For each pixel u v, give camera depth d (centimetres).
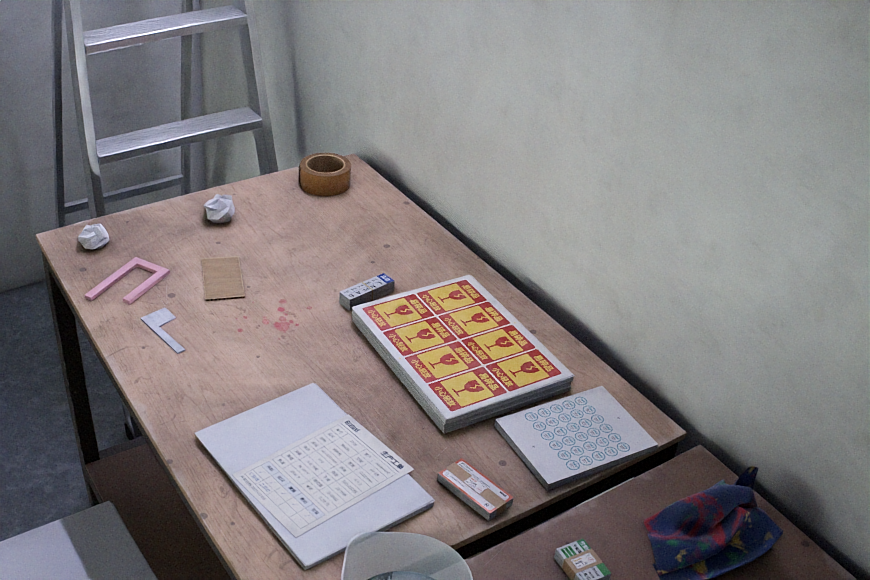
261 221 197.6
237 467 142.1
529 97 170.6
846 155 120.1
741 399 148.0
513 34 169.1
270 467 142.5
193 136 229.6
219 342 166.2
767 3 123.2
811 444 138.2
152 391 155.0
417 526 137.2
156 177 307.8
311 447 146.5
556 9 158.1
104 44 210.9
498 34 172.5
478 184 190.9
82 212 298.9
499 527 139.3
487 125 183.1
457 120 190.7
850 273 124.7
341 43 219.9
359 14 209.9
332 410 153.5
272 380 159.5
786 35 122.3
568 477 145.1
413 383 158.0
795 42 121.5
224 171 302.2
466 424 154.2
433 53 191.0
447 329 168.8
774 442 144.4
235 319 171.6
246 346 165.9
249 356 163.9
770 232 134.5
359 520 135.9
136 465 221.8
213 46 283.4
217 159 304.6
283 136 259.1
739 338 145.0
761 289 138.8
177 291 176.8
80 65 210.0
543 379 160.1
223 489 139.7
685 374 157.2
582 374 166.6
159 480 218.8
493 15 172.1
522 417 154.8
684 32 137.0
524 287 187.8
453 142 194.0
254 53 232.4
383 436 151.2
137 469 220.8
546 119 168.5
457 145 193.1
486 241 194.1
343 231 196.8
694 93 138.9
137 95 288.8
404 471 144.1
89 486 224.8
